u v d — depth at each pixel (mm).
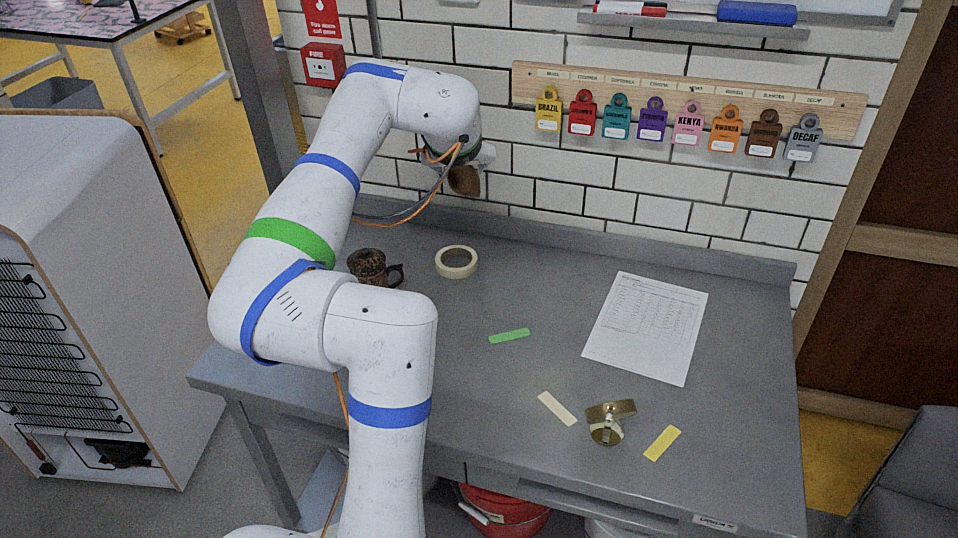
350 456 786
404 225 1680
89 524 1993
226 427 2265
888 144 1572
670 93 1257
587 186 1478
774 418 1171
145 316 1831
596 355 1302
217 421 2278
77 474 2110
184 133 4034
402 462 765
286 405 1242
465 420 1191
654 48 1232
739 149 1306
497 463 1133
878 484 1552
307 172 867
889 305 1884
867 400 2134
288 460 2151
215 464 2148
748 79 1213
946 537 1397
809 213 1346
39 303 1586
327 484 1854
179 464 2042
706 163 1349
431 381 771
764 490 1060
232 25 1267
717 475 1085
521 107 1403
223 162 3730
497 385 1253
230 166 3691
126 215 1727
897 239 1720
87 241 1582
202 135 4004
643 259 1523
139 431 1851
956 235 1681
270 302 739
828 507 1954
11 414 1909
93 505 2044
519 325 1380
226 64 4216
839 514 1935
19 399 1889
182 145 3911
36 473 2115
